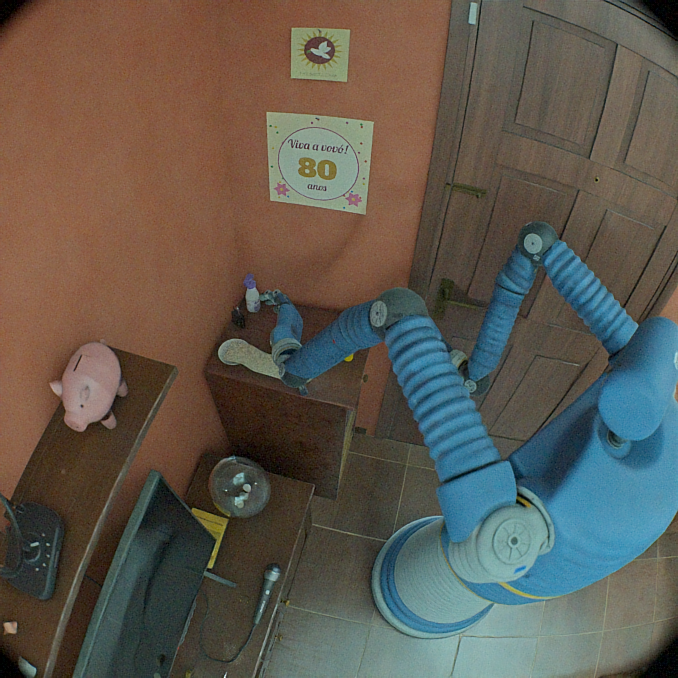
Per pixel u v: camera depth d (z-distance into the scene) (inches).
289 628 58.44
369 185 45.20
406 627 55.10
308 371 40.11
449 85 33.71
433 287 53.58
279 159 45.16
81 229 26.09
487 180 40.67
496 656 53.23
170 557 33.49
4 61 12.90
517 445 75.59
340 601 62.30
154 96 29.16
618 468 20.26
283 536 50.05
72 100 20.31
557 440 26.04
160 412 44.40
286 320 47.88
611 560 18.72
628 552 18.06
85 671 18.01
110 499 22.84
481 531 20.47
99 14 18.27
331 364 38.81
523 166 38.08
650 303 43.95
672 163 30.18
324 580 64.93
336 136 41.50
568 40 26.11
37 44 14.67
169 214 37.96
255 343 55.83
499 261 47.98
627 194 35.41
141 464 41.37
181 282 43.83
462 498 21.90
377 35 31.90
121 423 26.45
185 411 50.97
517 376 62.13
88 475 23.54
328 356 37.25
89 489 22.89
